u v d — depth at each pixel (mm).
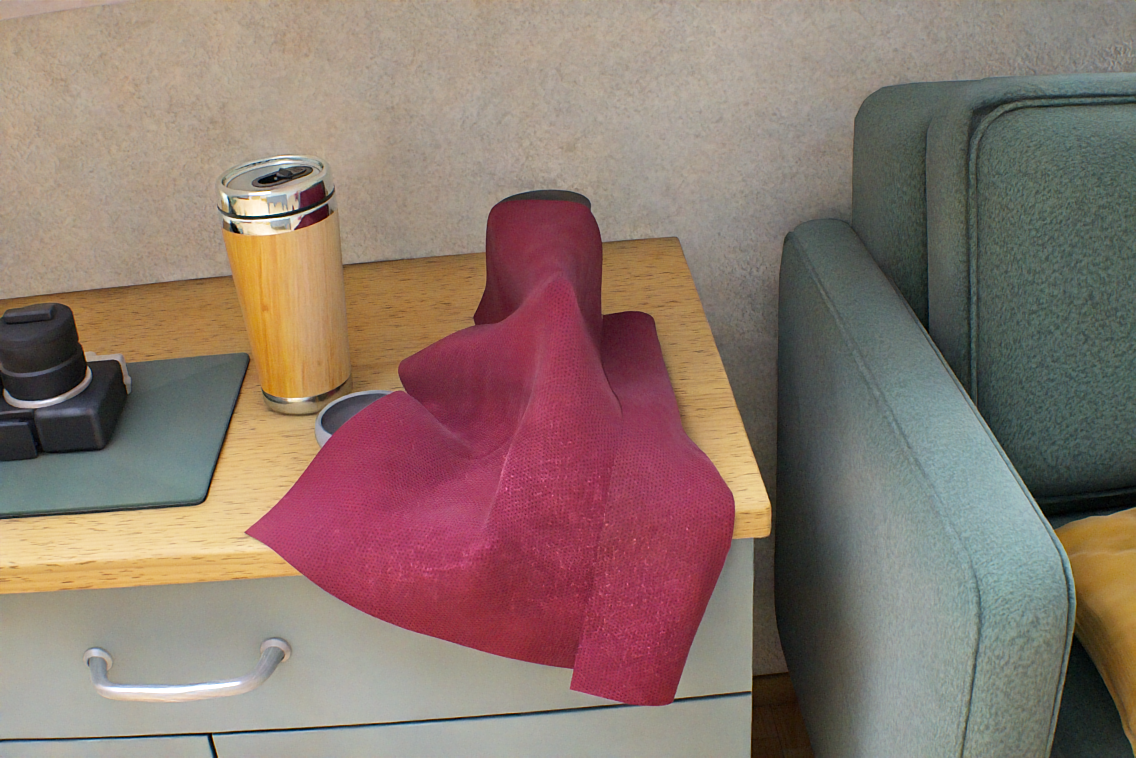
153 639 898
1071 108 940
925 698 801
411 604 851
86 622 889
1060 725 860
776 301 1282
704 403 962
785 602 1269
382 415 902
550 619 866
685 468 853
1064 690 879
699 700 947
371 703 933
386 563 840
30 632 892
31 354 921
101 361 997
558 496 836
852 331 996
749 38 1163
